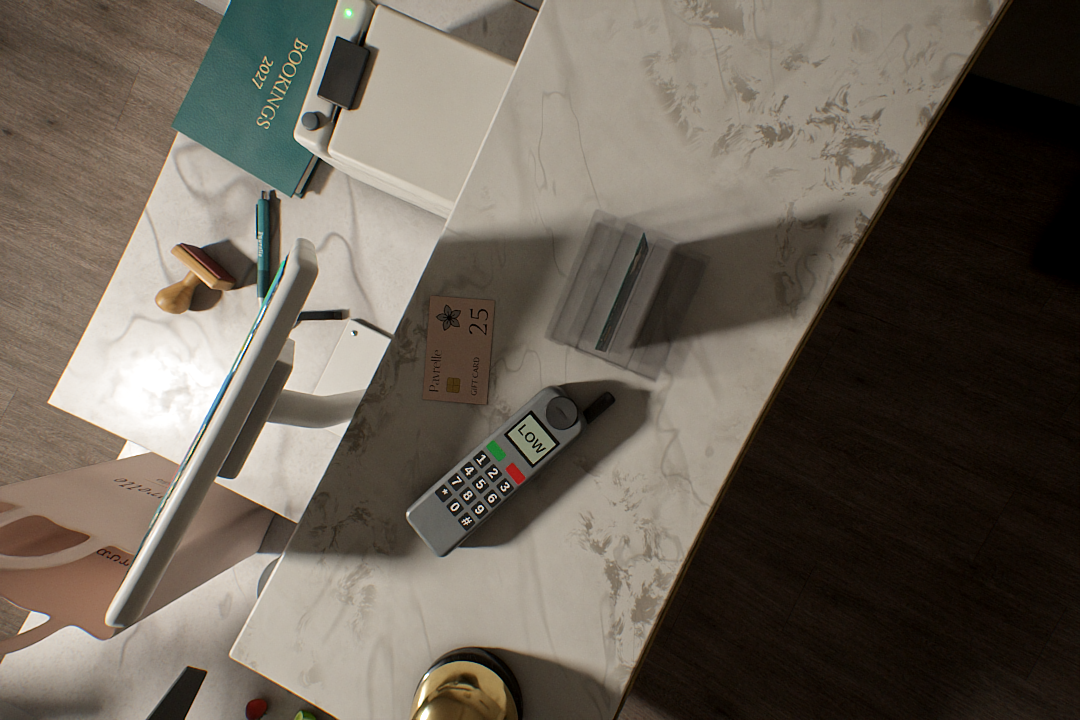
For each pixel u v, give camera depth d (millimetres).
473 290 461
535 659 458
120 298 716
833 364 1474
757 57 433
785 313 432
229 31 676
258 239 685
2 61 1731
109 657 875
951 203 1441
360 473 474
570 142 450
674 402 442
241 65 675
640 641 448
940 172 1444
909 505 1458
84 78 1707
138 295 714
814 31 429
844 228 427
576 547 453
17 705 890
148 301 712
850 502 1473
